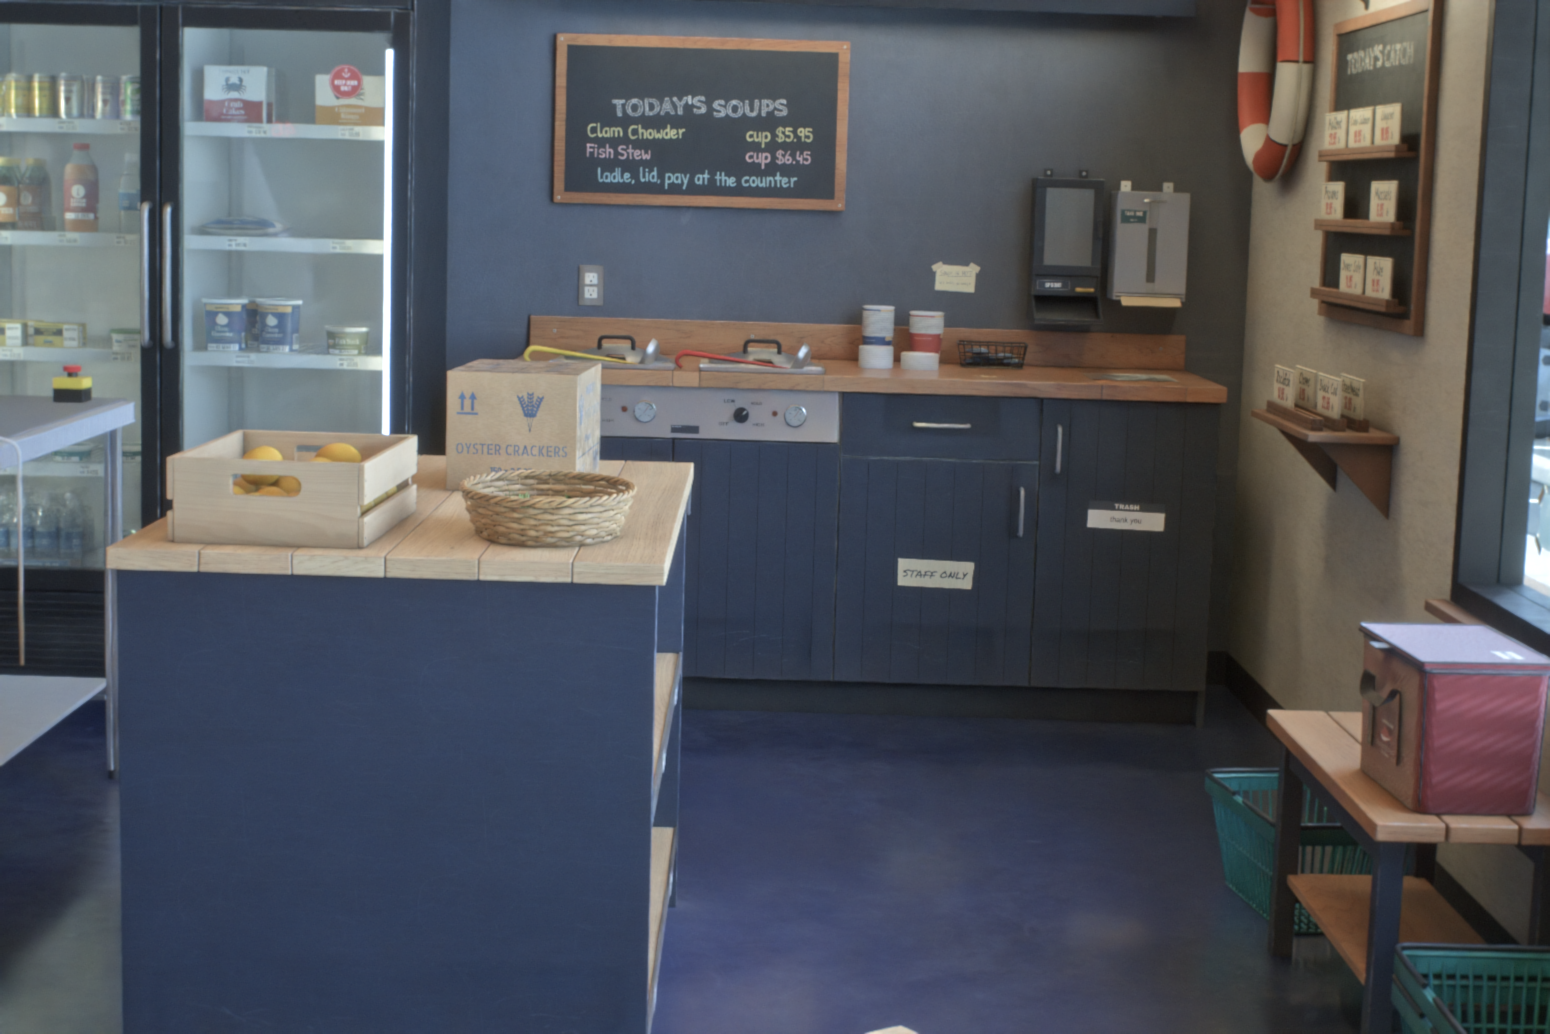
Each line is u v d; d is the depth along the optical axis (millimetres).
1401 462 5001
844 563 6162
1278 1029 3951
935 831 5143
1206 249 6649
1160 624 6185
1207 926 4513
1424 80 4841
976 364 6583
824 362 6561
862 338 6576
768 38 6570
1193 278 6660
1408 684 3647
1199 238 6645
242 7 5844
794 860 4886
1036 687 6281
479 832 3297
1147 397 6085
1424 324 4854
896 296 6666
